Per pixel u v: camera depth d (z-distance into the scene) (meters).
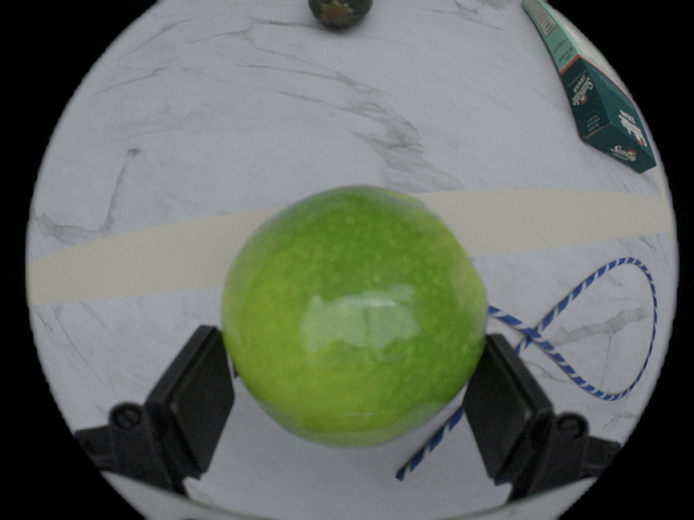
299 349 0.066
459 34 0.171
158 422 0.060
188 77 0.155
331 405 0.067
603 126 0.137
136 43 0.159
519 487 0.059
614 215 0.163
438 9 0.174
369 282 0.066
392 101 0.160
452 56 0.167
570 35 0.138
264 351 0.069
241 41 0.160
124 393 0.132
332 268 0.068
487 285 0.151
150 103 0.152
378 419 0.069
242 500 0.129
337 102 0.157
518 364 0.078
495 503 0.136
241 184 0.149
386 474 0.136
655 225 0.168
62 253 0.137
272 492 0.131
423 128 0.159
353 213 0.075
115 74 0.154
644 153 0.134
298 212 0.081
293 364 0.066
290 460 0.135
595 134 0.150
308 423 0.070
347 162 0.153
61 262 0.136
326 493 0.133
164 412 0.059
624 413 0.147
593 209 0.161
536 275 0.153
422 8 0.173
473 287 0.079
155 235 0.143
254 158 0.151
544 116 0.167
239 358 0.074
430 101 0.161
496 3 0.184
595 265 0.157
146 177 0.146
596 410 0.146
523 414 0.063
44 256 0.135
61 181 0.142
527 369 0.075
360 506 0.133
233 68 0.157
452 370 0.072
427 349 0.067
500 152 0.160
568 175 0.163
